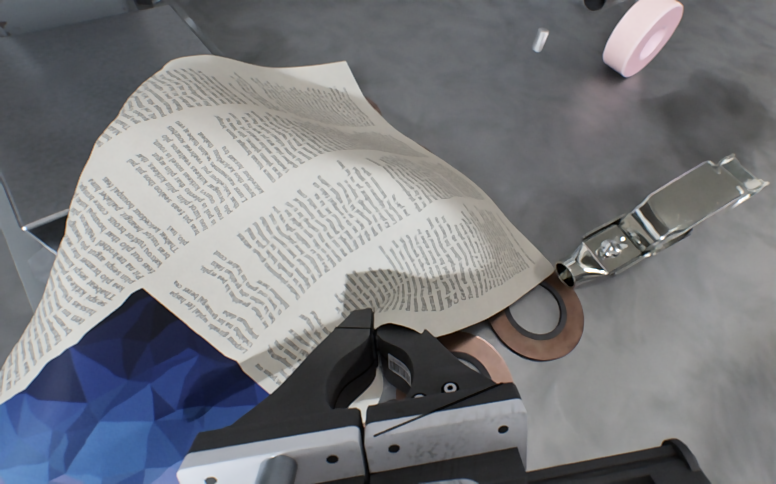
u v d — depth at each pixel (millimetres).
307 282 175
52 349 122
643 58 356
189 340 145
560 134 301
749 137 341
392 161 191
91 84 186
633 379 195
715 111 358
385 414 103
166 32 218
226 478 95
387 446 99
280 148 164
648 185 283
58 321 123
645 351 205
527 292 215
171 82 169
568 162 283
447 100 302
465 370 129
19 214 143
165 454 136
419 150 257
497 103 311
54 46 197
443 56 337
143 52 205
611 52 341
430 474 100
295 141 169
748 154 326
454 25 371
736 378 205
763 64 432
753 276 248
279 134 169
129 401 131
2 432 117
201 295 149
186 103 160
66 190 152
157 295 138
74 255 127
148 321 136
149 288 137
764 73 419
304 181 162
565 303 213
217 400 148
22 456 116
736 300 235
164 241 140
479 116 297
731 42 452
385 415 103
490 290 172
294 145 167
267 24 322
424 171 199
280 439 97
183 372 143
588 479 102
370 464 100
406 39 344
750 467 180
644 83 366
